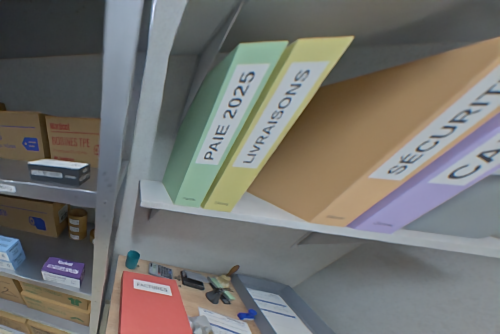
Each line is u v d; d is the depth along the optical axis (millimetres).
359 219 355
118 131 203
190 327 561
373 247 587
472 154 256
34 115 422
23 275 549
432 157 270
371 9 272
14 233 771
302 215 398
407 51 360
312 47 236
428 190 293
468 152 256
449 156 267
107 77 175
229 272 785
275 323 658
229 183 373
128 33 152
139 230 863
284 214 419
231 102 295
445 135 253
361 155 314
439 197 295
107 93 183
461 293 426
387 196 323
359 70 391
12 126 457
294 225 390
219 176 377
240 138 326
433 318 456
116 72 170
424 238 339
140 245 927
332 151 362
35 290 724
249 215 404
